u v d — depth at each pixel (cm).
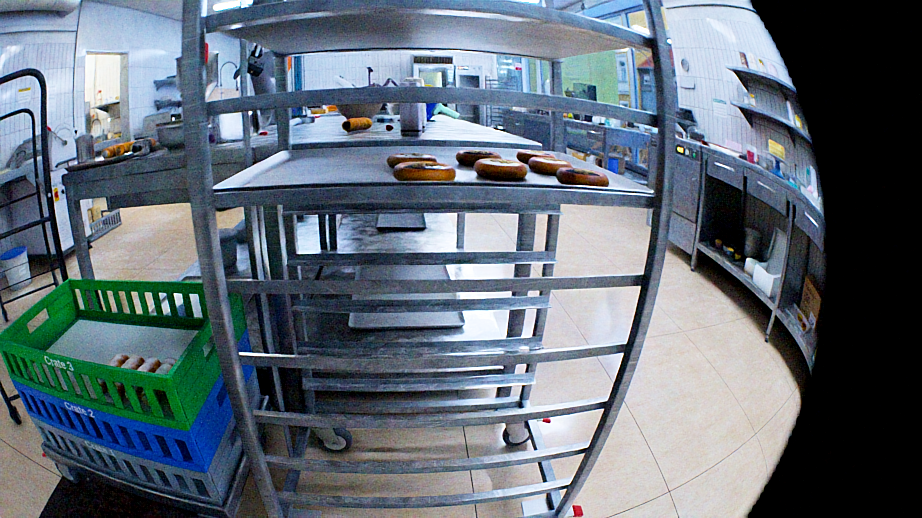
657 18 34.1
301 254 96.7
